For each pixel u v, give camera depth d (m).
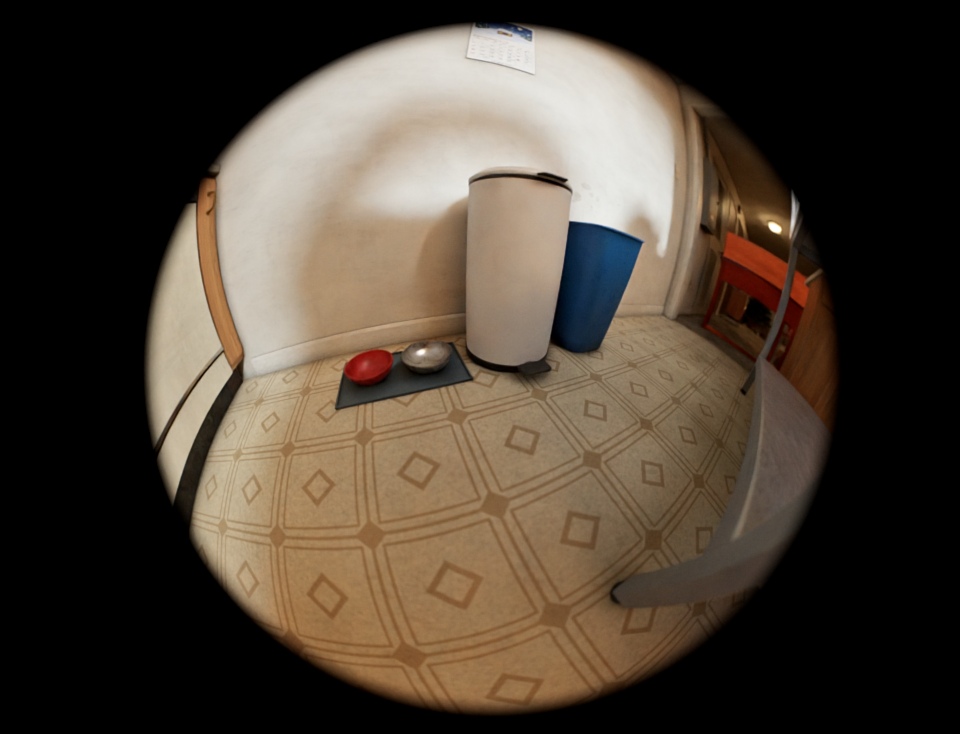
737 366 0.839
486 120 0.385
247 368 0.494
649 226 0.878
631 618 0.121
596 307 0.641
